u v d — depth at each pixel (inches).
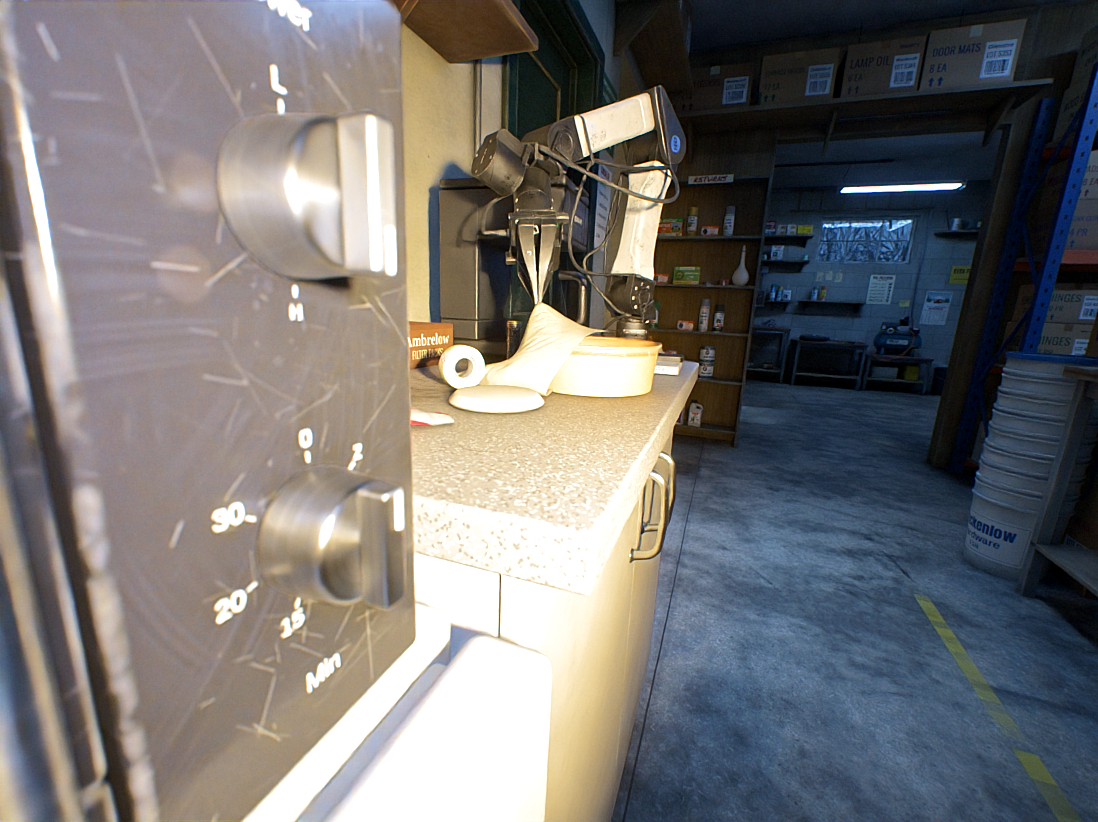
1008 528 75.14
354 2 5.70
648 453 16.00
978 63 104.60
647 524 29.32
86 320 3.68
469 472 12.67
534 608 11.54
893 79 110.22
